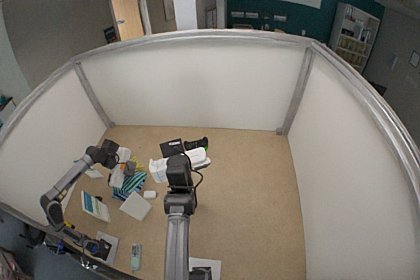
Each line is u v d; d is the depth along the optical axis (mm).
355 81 324
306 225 616
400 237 153
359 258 252
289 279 486
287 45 624
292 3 2212
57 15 618
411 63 1374
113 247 558
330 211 460
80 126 827
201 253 588
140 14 2022
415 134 1514
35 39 510
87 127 895
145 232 637
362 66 2579
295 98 799
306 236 591
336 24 2207
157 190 788
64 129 689
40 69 666
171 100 929
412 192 141
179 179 378
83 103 833
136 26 2166
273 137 1021
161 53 699
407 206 162
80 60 652
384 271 151
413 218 136
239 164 893
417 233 112
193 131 1066
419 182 128
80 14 870
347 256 302
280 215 693
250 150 956
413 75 1402
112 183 605
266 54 674
